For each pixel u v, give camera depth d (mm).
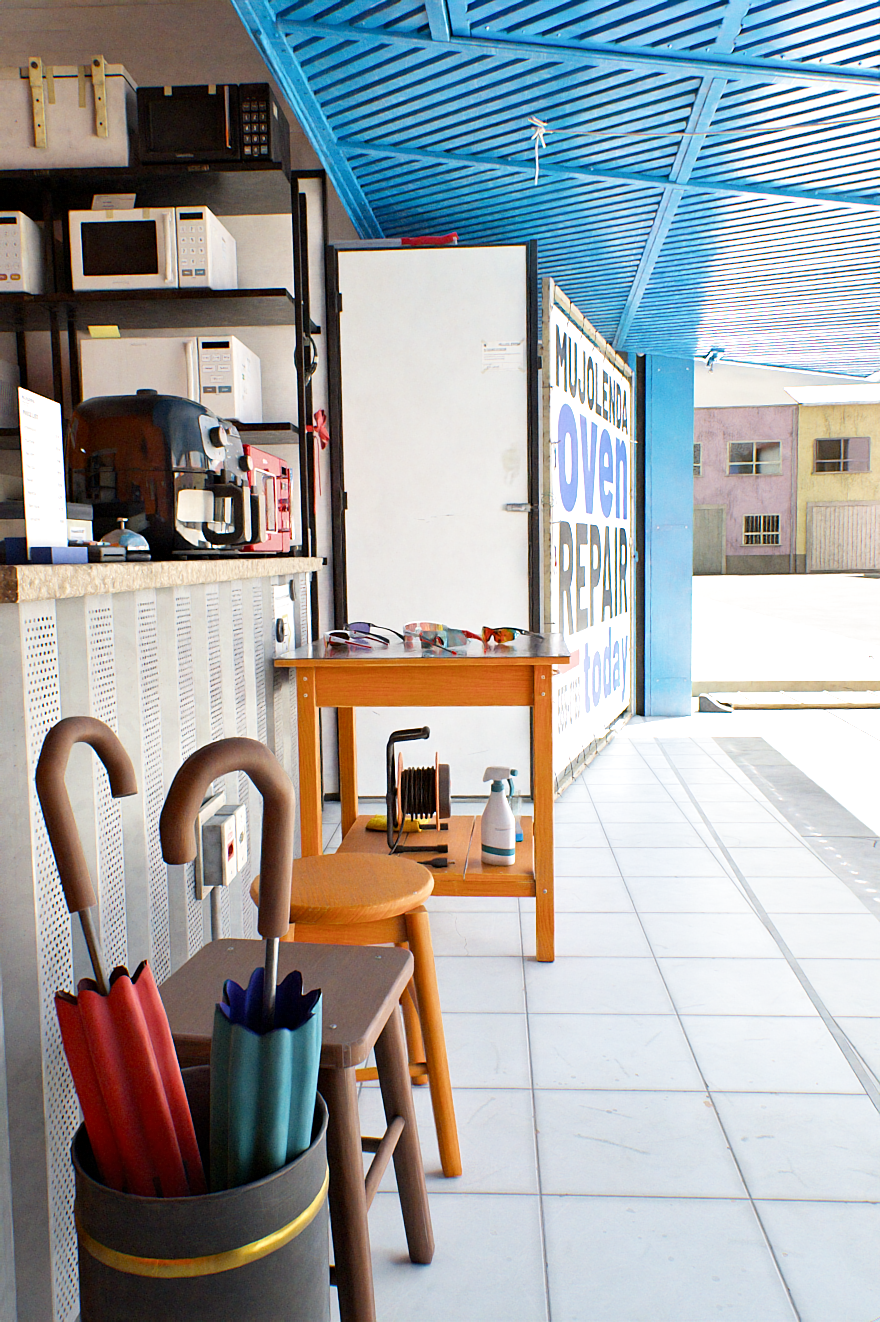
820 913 2871
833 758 4958
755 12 2313
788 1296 1418
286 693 2810
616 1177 1685
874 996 2342
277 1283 930
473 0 2429
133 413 2014
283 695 2806
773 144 2979
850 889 3069
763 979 2441
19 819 1243
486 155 3368
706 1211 1597
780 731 5704
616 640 5674
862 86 2547
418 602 4145
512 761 4185
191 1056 1207
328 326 4089
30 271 3731
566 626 4376
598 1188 1657
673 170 3248
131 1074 978
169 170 3596
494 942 2694
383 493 4112
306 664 2483
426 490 4102
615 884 3144
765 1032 2176
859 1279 1450
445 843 2831
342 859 1886
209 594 2036
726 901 2979
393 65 2820
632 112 2897
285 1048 900
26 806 1246
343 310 4054
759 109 2797
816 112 2747
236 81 5551
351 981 1346
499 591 4124
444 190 3789
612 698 5569
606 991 2386
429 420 4076
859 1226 1560
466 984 2436
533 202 3756
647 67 2598
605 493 5265
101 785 1470
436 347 4048
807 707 6471
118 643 1608
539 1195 1641
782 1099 1914
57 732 1046
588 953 2611
